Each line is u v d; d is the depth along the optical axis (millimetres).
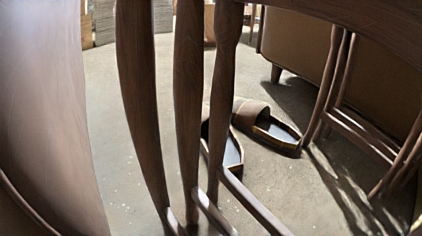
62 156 116
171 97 670
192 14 128
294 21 564
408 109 301
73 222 96
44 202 70
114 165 402
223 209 340
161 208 209
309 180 398
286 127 527
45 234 61
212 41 1267
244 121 529
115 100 637
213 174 284
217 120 227
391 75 335
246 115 523
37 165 70
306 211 329
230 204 350
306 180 399
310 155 468
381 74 367
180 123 181
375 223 262
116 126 519
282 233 184
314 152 478
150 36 109
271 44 691
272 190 379
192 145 197
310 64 577
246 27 2276
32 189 61
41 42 87
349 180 387
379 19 60
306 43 561
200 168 423
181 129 185
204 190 375
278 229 189
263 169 428
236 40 179
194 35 137
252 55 1166
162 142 483
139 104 128
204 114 473
